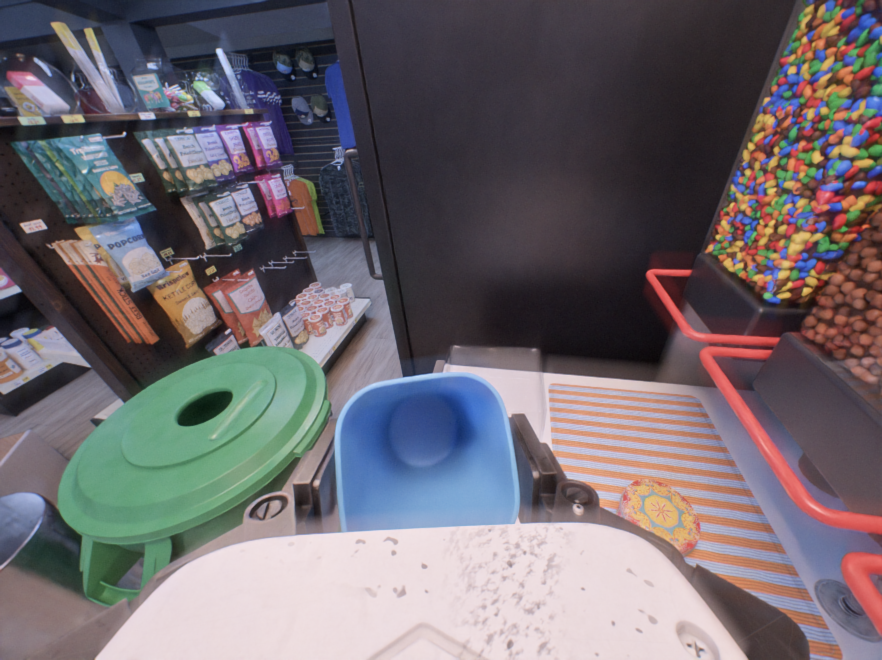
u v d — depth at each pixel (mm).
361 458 139
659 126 597
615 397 581
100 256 1059
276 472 729
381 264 874
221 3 2155
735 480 447
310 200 3772
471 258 814
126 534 619
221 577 57
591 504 91
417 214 777
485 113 637
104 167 1003
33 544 777
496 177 698
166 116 1321
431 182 730
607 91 583
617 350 882
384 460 180
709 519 408
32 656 63
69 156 936
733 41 519
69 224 1088
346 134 3308
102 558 680
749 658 63
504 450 125
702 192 641
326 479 105
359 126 694
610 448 498
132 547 678
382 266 877
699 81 553
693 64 542
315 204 3892
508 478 123
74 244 1013
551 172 673
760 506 421
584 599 53
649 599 54
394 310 952
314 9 2703
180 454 719
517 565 59
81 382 2106
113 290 1100
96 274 1080
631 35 537
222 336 1568
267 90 3235
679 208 664
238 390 878
